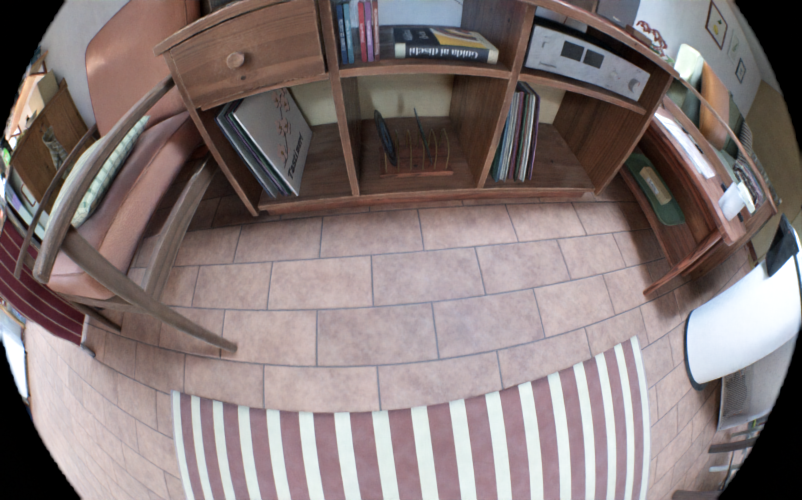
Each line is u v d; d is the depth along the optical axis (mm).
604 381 498
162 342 546
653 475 255
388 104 872
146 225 344
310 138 857
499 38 420
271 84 381
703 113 455
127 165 346
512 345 588
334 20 333
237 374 533
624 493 263
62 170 251
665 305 595
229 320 610
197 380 506
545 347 576
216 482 342
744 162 501
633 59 409
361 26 352
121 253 264
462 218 787
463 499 376
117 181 312
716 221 295
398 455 448
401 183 740
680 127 523
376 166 777
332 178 753
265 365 555
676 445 283
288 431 465
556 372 534
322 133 876
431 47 406
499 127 542
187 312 609
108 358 459
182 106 489
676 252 538
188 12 315
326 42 349
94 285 200
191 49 265
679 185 695
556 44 361
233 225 780
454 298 659
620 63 357
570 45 354
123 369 458
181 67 285
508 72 417
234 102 486
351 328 616
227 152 527
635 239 748
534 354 569
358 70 407
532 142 628
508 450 439
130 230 291
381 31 556
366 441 466
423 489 398
